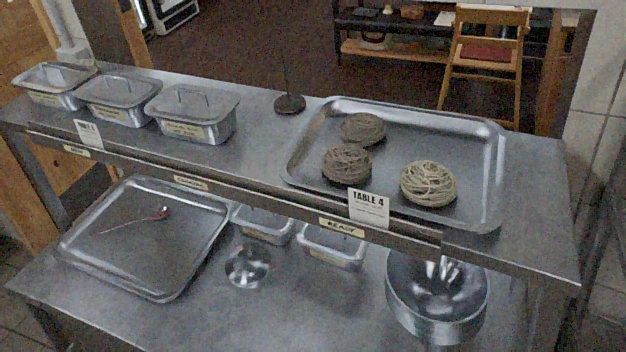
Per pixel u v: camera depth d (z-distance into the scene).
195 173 0.747
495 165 0.668
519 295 0.911
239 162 0.758
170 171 0.758
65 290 1.051
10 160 2.119
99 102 0.853
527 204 0.623
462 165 0.697
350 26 3.422
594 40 0.659
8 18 2.020
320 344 0.880
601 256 0.816
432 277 0.920
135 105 0.831
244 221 1.077
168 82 1.025
